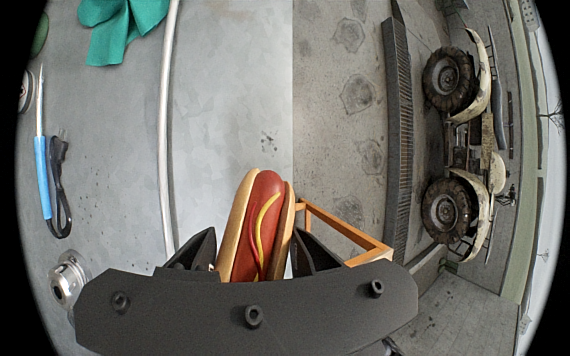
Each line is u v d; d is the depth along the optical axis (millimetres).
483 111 1142
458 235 1217
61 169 132
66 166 137
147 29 170
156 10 178
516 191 1473
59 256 120
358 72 1407
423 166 1679
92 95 153
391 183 1572
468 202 1168
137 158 193
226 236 95
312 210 1035
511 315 1095
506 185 1661
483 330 1228
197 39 214
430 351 1394
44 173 110
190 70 215
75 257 137
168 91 205
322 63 1261
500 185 1005
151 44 187
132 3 142
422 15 1869
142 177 197
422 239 1805
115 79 168
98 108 160
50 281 89
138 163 194
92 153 160
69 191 141
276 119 271
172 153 214
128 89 179
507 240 1567
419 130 1606
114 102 171
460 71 1134
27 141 91
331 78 1299
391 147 1562
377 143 1539
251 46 247
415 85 1553
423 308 2084
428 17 2015
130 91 181
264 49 255
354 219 1474
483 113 1135
